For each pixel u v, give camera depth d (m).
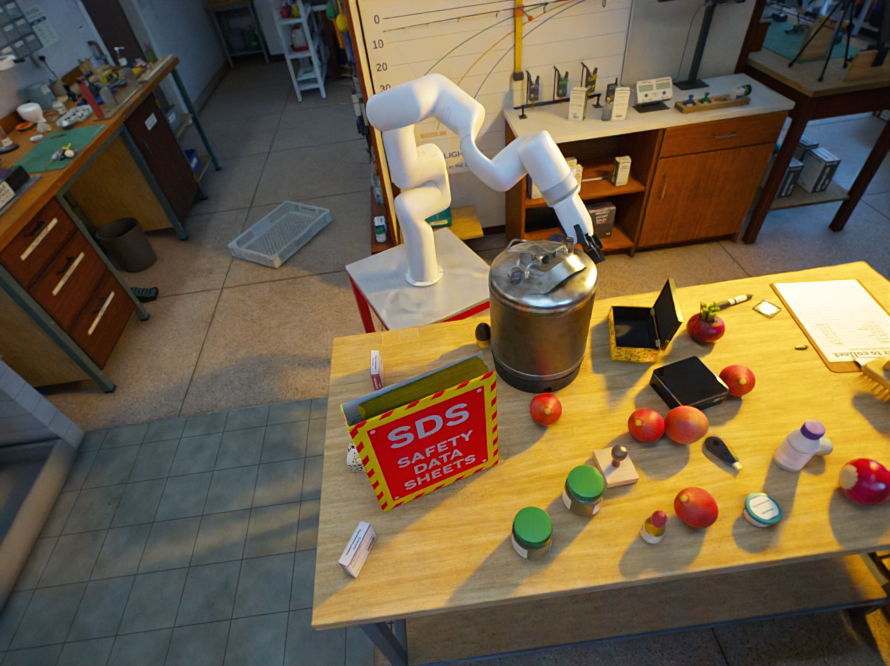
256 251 3.263
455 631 1.379
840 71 2.269
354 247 3.174
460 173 2.794
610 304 1.323
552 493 0.960
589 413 1.082
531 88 2.317
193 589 1.728
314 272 3.023
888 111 3.589
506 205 2.910
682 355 1.171
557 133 2.252
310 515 1.880
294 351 2.541
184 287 3.055
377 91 2.418
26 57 3.029
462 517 0.944
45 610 1.730
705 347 1.181
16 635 1.680
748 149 2.362
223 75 6.338
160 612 1.684
